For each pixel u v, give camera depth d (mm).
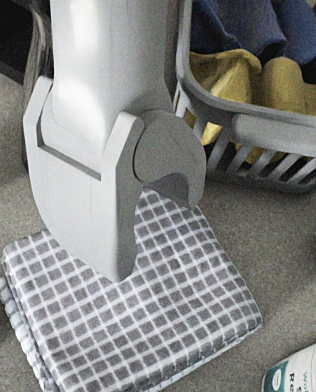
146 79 302
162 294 418
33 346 400
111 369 377
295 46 608
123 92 298
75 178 326
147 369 381
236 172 541
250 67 559
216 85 543
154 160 323
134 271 421
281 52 580
